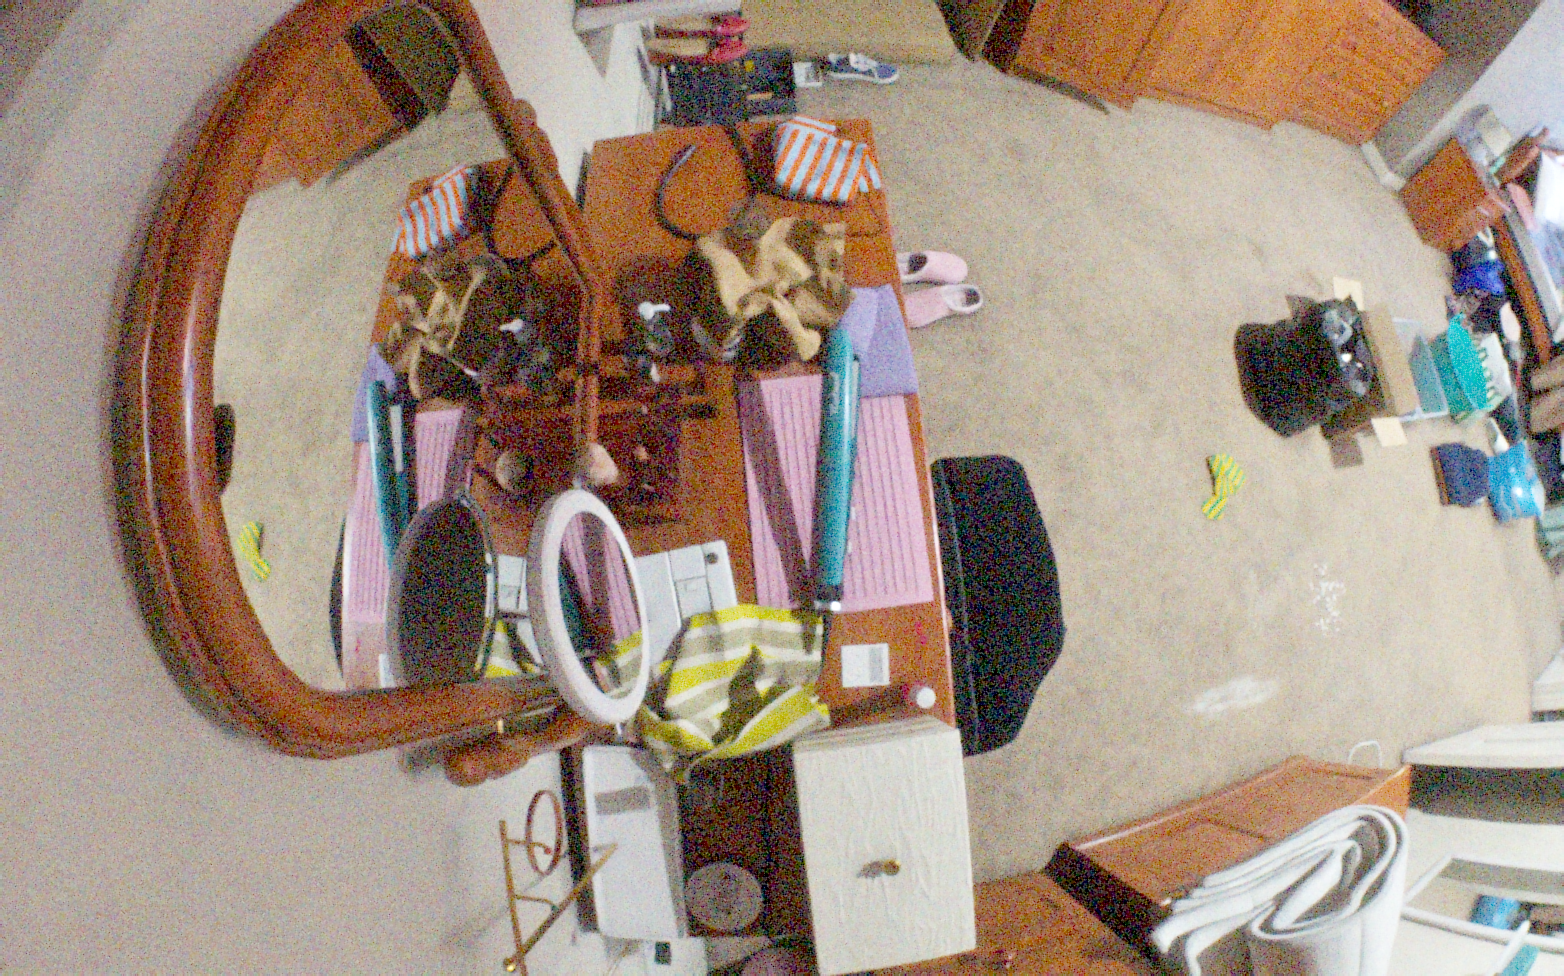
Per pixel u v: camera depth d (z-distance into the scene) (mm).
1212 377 1592
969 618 945
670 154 832
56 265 89
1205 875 858
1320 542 1460
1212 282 1685
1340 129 1906
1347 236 1810
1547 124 883
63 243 91
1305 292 1705
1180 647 1385
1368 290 1739
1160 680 1364
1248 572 1437
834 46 1811
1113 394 1566
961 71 1890
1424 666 1333
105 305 123
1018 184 1748
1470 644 1341
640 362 651
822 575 648
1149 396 1568
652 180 819
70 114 73
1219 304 1663
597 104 925
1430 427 1585
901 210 1704
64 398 104
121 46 88
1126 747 1320
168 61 123
